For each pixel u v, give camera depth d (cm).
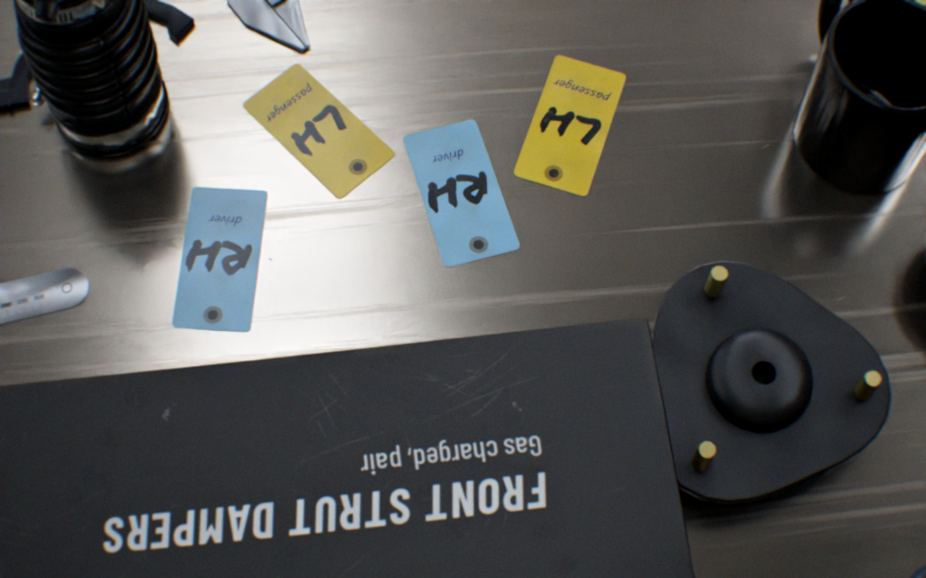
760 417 77.1
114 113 83.9
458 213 86.1
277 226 85.7
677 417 78.1
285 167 87.3
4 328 82.9
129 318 83.3
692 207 86.5
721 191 87.0
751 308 80.7
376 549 61.2
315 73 90.0
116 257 84.8
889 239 85.8
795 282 84.6
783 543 78.2
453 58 90.6
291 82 89.7
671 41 91.3
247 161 87.5
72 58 77.4
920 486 79.5
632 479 62.5
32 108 88.9
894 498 79.2
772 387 77.5
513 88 89.7
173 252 85.0
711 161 87.8
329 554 61.1
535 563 61.0
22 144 87.9
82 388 64.0
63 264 84.6
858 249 85.5
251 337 82.9
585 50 90.9
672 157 87.9
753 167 87.7
